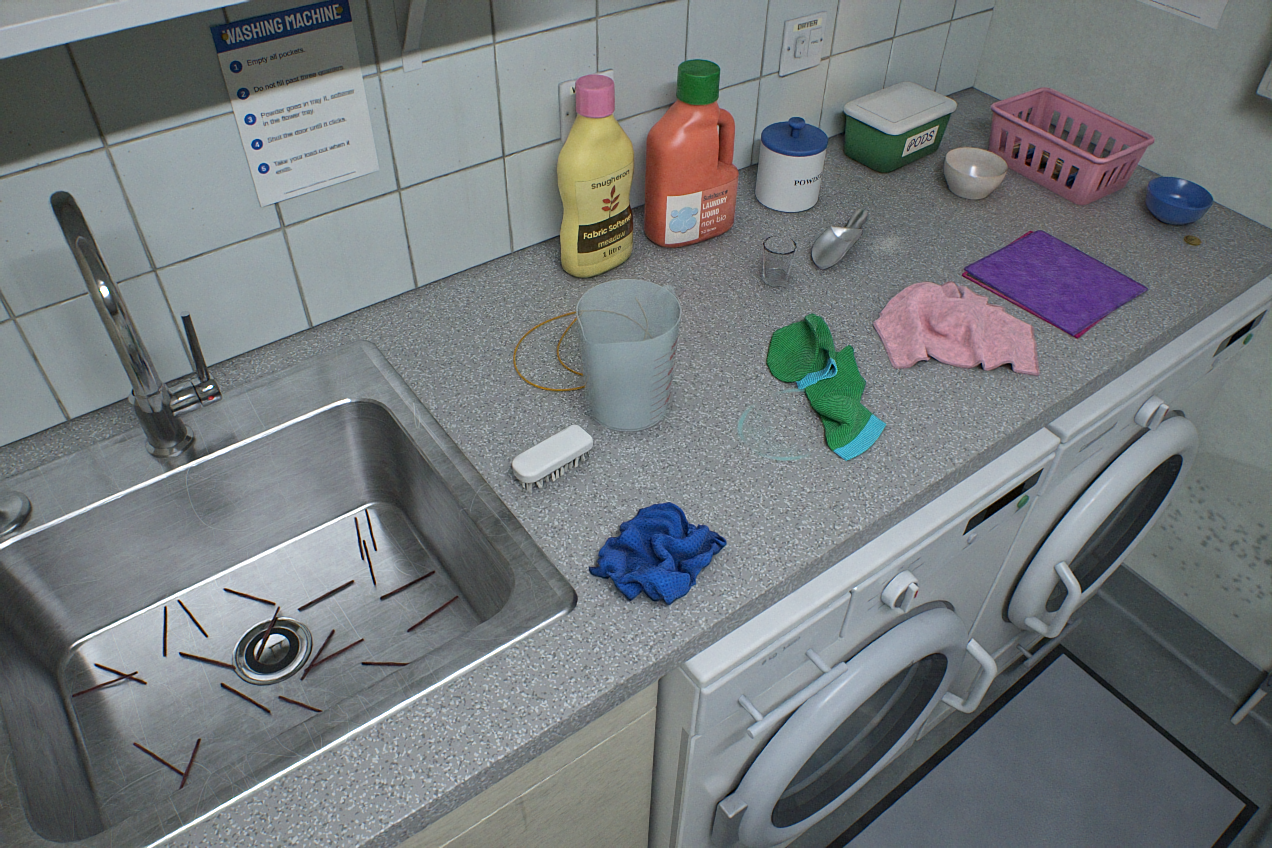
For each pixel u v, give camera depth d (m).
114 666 1.030
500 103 1.179
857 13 1.472
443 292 1.266
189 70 0.931
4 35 0.640
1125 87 1.539
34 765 0.808
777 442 1.068
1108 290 1.292
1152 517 1.656
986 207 1.456
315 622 1.080
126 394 1.098
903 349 1.186
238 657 1.042
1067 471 1.262
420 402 1.102
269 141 1.024
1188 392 1.449
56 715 0.944
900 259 1.344
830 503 1.002
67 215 0.734
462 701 0.825
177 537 1.063
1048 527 1.394
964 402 1.123
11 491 0.982
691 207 1.310
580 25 1.181
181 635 1.062
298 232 1.114
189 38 0.914
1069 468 1.259
